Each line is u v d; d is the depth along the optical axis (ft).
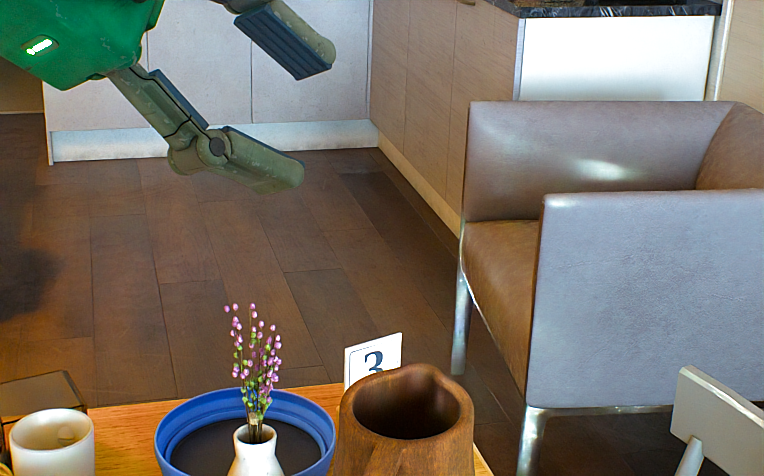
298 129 14.757
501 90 9.941
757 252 6.522
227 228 12.072
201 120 1.365
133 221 12.172
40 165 13.901
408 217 12.597
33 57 1.287
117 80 1.326
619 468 7.897
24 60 1.298
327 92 14.478
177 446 3.592
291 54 1.537
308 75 1.570
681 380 3.497
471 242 8.299
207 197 12.996
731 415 3.316
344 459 2.770
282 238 11.851
